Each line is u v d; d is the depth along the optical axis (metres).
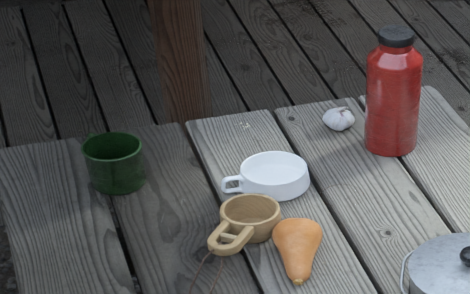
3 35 3.295
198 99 2.353
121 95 3.045
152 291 1.434
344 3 3.608
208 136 1.750
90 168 1.571
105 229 1.537
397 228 1.576
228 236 1.464
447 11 3.601
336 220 1.614
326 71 3.223
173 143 1.727
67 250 1.494
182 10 2.170
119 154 1.638
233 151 1.718
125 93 3.055
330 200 1.628
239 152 1.716
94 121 2.927
